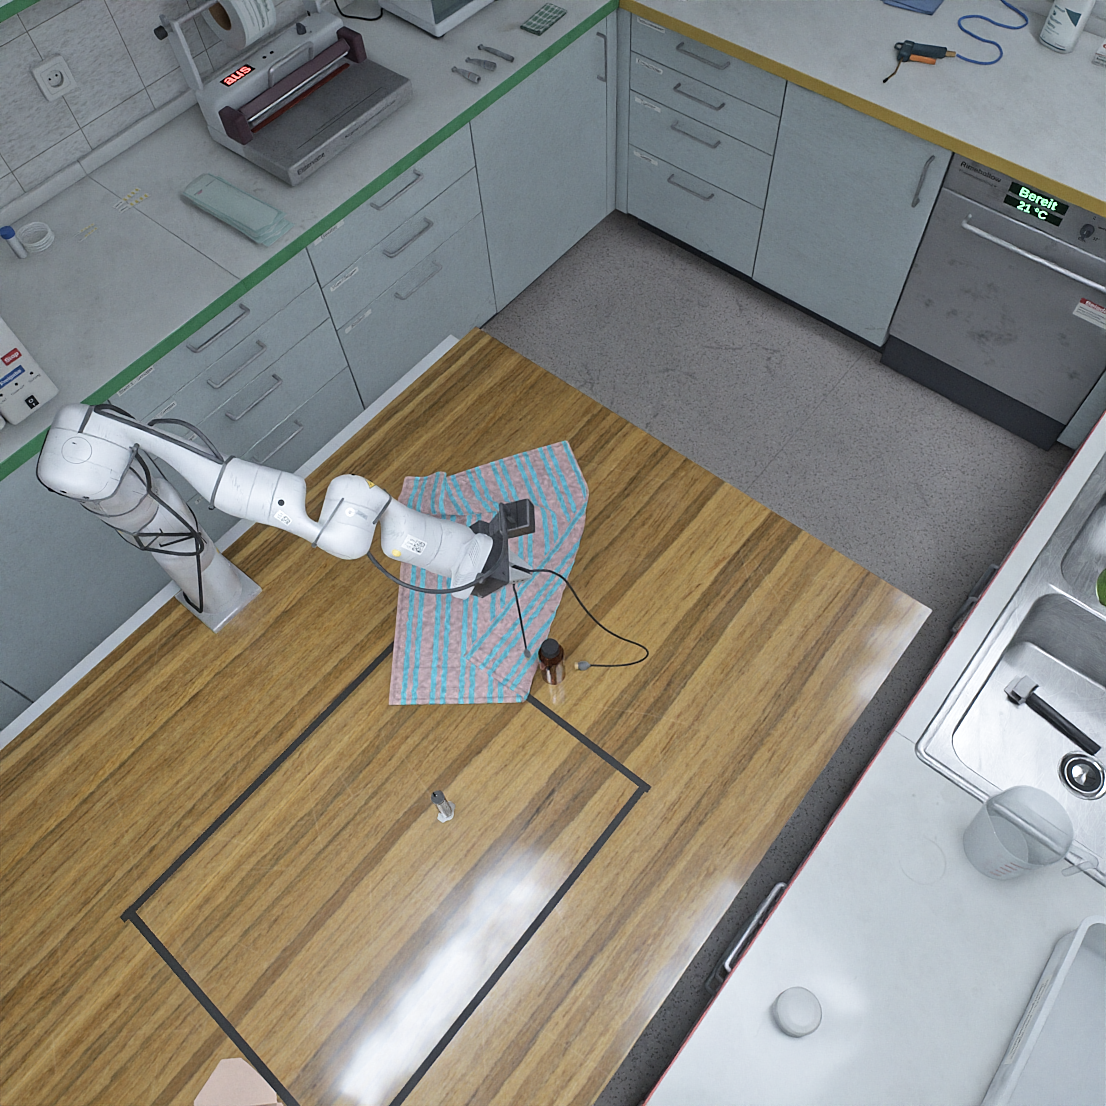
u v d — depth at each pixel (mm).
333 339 2589
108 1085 1383
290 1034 1408
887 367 3136
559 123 2872
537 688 1672
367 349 2731
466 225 2783
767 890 2318
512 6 2710
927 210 2578
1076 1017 1365
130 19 2287
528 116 2734
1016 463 2925
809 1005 1334
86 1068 1395
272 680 1698
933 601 2697
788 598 1745
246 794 1594
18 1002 1443
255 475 1145
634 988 1424
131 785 1609
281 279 2315
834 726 1618
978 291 2653
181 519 1318
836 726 1618
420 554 1233
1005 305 2627
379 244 2527
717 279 3366
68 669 2469
